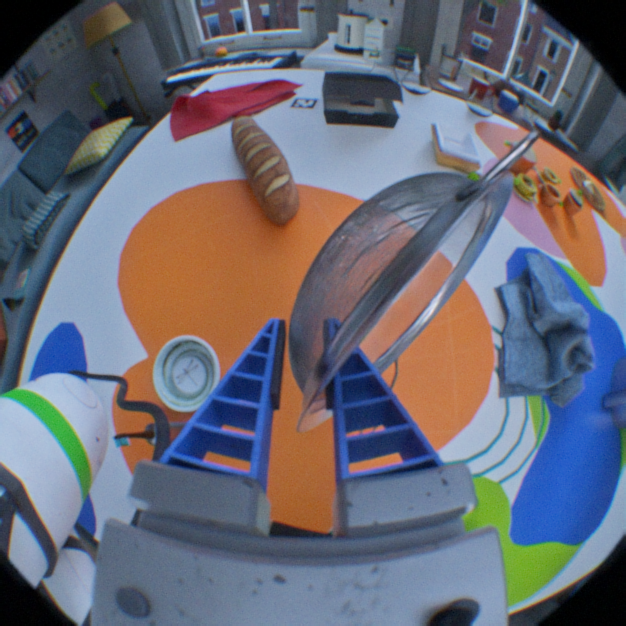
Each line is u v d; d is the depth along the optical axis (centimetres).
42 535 5.3
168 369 33.0
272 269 38.0
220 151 48.3
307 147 46.9
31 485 7.1
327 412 13.2
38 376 34.1
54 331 37.0
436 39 77.4
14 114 53.2
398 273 5.7
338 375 7.2
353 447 5.7
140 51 97.0
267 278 37.6
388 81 40.4
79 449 15.0
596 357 29.8
